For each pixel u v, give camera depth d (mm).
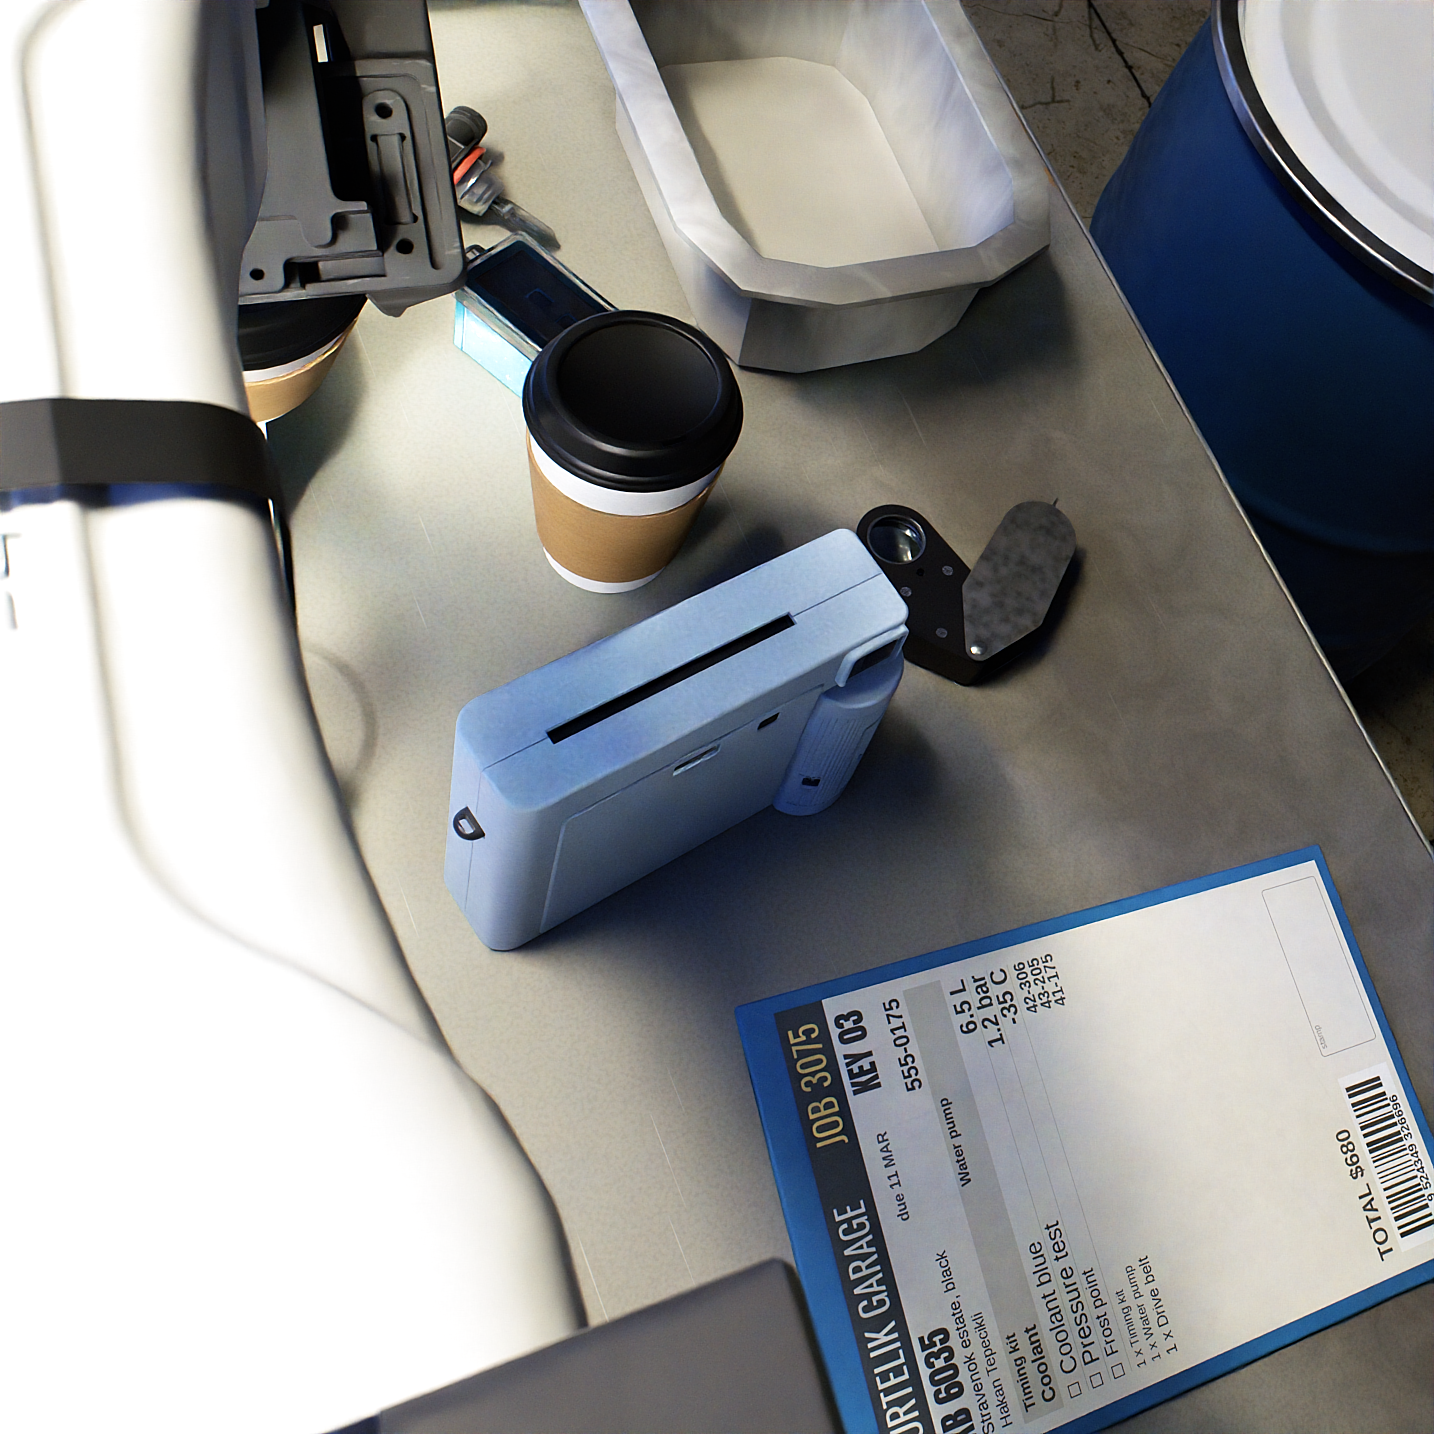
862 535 665
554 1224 127
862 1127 572
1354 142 1254
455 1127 126
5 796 127
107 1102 118
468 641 605
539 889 526
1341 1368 600
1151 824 676
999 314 774
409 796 571
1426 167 1263
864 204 770
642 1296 526
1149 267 1355
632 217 721
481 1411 112
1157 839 674
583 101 741
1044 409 757
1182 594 737
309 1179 119
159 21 181
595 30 664
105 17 178
